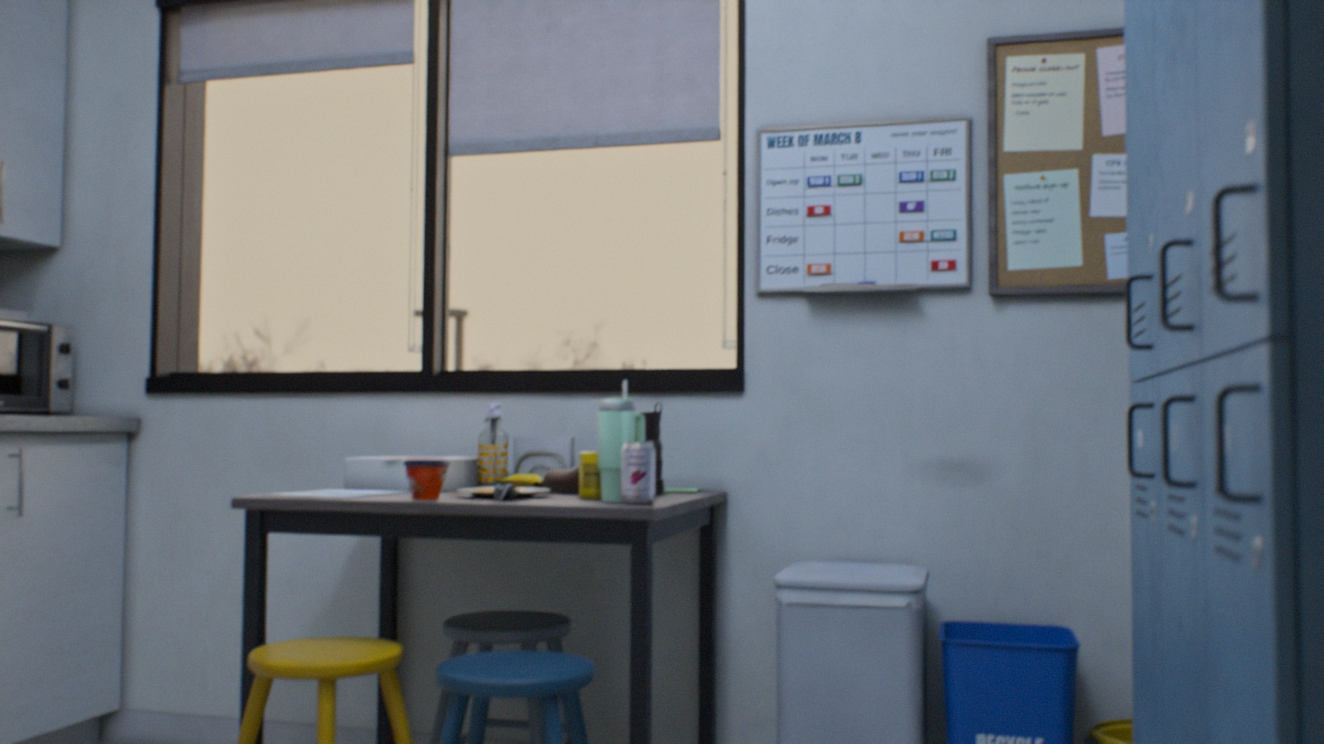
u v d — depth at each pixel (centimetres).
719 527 280.3
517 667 212.8
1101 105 260.9
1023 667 232.7
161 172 327.1
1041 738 231.8
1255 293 105.1
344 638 239.7
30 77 323.5
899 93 274.3
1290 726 99.2
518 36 305.0
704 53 291.6
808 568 252.4
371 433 305.7
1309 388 100.0
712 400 282.3
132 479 324.1
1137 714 181.9
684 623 281.4
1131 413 164.4
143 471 323.3
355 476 269.9
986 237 267.5
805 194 277.4
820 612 238.4
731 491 280.0
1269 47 102.3
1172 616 149.9
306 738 305.8
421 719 298.0
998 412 264.9
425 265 305.3
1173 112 147.0
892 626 234.6
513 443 295.2
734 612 278.4
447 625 258.0
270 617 310.7
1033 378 263.3
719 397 281.9
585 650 287.5
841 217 274.9
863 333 273.7
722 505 280.4
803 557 274.7
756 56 283.7
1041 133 264.0
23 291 336.9
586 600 288.1
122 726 320.6
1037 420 262.6
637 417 237.1
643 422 237.9
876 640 235.3
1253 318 106.4
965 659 235.6
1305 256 100.6
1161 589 158.4
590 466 239.6
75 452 305.5
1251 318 107.2
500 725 275.9
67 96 336.3
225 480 316.4
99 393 328.4
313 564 308.2
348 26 318.3
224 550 315.4
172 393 322.1
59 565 299.9
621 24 297.7
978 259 267.7
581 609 288.3
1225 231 117.8
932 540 267.3
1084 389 260.3
